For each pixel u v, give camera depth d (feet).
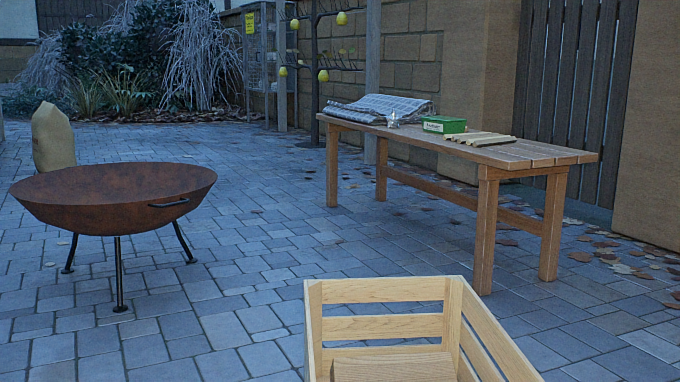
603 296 5.824
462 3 10.368
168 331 5.013
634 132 7.410
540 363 4.544
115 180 6.713
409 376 3.726
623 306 5.597
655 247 7.297
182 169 6.755
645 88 7.207
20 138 16.180
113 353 4.639
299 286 6.021
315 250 7.148
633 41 8.006
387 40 13.136
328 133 8.889
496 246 7.326
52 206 4.968
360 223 8.308
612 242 7.484
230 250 7.094
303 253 7.014
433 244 7.388
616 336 5.004
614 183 8.495
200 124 19.661
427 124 7.051
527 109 9.987
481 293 5.787
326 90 16.569
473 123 10.409
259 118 21.293
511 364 3.190
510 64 10.253
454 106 10.881
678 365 4.524
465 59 10.443
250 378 4.314
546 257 6.145
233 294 5.804
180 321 5.206
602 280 6.234
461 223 8.327
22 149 14.332
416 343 4.843
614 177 8.482
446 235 7.760
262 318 5.278
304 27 17.634
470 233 7.856
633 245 7.413
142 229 5.498
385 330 4.221
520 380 3.066
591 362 4.562
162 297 5.713
